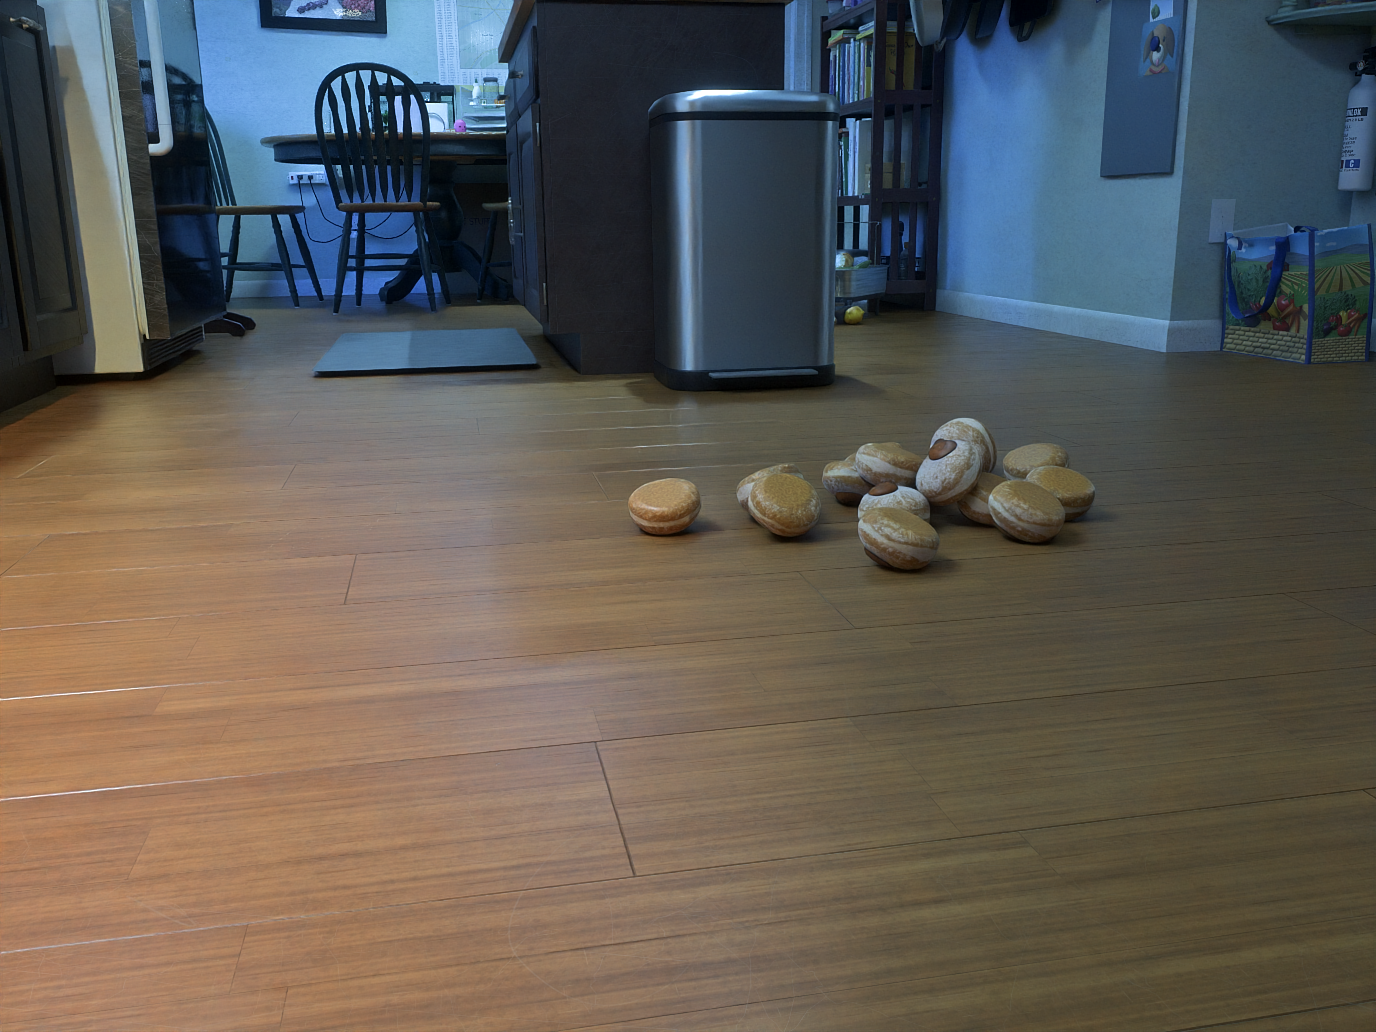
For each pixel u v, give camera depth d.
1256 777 0.822
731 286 2.620
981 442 1.518
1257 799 0.791
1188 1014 0.581
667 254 2.630
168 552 1.421
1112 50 3.443
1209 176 3.192
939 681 0.998
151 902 0.689
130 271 2.881
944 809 0.784
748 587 1.257
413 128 5.296
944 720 0.921
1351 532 1.437
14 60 2.441
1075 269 3.742
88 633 1.143
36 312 2.496
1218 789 0.805
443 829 0.767
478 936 0.652
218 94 6.003
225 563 1.372
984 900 0.679
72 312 2.713
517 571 1.325
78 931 0.662
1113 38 3.434
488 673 1.029
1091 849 0.732
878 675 1.012
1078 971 0.615
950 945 0.638
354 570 1.337
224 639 1.122
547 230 2.865
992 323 4.196
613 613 1.180
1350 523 1.478
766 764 0.851
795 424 2.230
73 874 0.720
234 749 0.887
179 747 0.892
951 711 0.937
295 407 2.516
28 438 2.193
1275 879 0.697
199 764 0.863
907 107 4.906
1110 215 3.528
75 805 0.805
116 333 2.905
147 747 0.893
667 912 0.672
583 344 2.947
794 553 1.381
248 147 6.089
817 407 2.422
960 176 4.522
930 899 0.681
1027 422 2.217
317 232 6.251
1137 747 0.870
